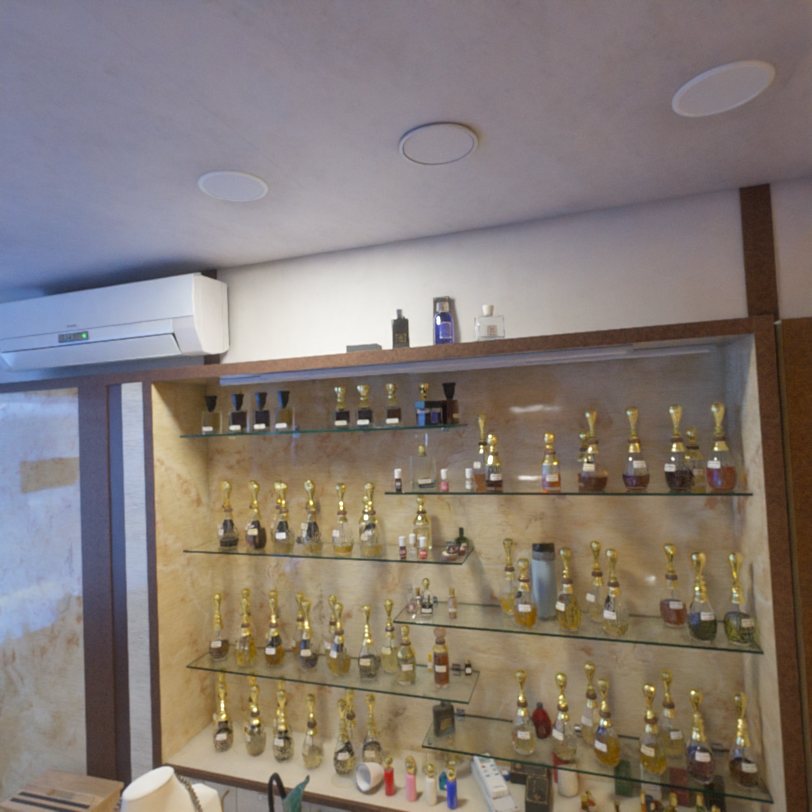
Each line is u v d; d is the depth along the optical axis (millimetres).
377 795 1781
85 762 2109
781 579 1378
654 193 1725
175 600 2100
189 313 2093
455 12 912
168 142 1287
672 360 1755
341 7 890
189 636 2163
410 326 2059
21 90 1068
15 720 2234
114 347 2238
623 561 1791
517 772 1809
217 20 907
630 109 1233
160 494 2054
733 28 981
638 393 1786
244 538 2263
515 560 1904
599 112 1240
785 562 1376
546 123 1277
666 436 1757
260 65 1025
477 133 1309
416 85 1109
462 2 891
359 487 2100
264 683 2219
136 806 826
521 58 1039
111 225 1792
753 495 1488
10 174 1411
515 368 1917
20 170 1392
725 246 1724
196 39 949
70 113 1153
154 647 2010
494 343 1625
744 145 1430
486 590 1934
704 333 1445
